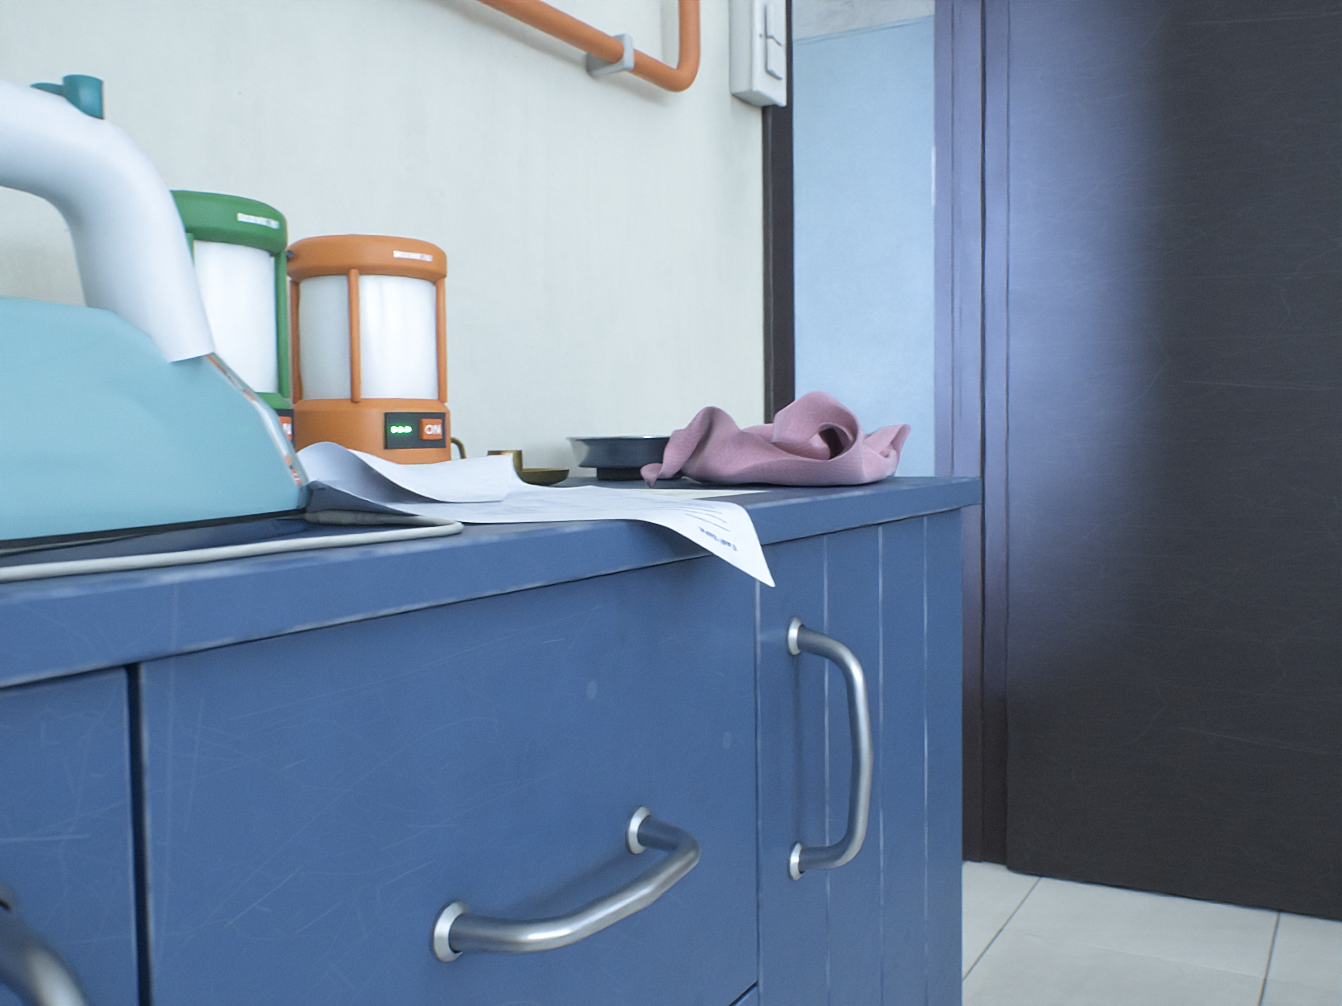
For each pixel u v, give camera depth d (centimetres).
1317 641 208.6
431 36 91.8
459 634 44.2
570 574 48.1
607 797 52.9
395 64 88.6
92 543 34.7
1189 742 218.8
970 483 94.8
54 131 36.6
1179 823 220.3
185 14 73.0
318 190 82.4
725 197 133.1
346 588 37.7
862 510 75.1
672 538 55.0
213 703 34.9
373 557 38.7
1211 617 216.1
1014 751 233.2
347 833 39.5
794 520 66.4
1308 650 209.3
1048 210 225.2
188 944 34.3
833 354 274.4
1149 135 216.7
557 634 49.5
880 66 265.7
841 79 270.2
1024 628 231.2
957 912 97.7
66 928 31.1
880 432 89.2
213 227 57.2
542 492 75.9
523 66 101.7
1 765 29.5
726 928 62.8
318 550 38.3
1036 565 229.5
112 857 32.2
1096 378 222.9
